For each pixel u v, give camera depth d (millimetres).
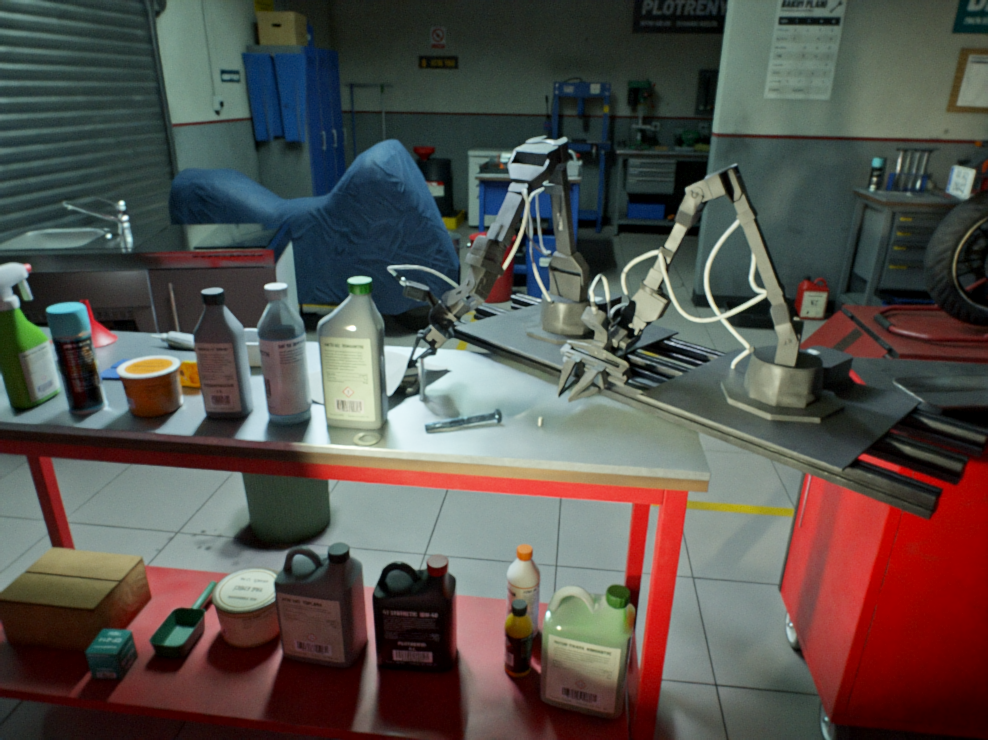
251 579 1749
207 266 2794
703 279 5053
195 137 5188
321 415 1309
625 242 7295
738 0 4361
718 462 2983
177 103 4932
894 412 1248
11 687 1568
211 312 1221
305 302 4349
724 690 1843
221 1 5432
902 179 4640
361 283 1168
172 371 1287
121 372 1267
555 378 1493
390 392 1354
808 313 4867
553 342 1560
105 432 1247
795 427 1186
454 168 8188
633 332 1373
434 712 1526
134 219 4432
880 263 4360
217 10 5382
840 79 4459
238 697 1555
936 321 3239
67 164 3834
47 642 1675
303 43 6085
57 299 2756
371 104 8024
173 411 1314
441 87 7863
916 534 1353
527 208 1373
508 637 1583
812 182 4715
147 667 1631
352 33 7758
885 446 1165
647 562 2342
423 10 7584
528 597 1674
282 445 1212
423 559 2344
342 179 3975
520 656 1593
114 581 1710
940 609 1411
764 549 2418
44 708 1755
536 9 7449
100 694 1555
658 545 1211
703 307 5132
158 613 1799
